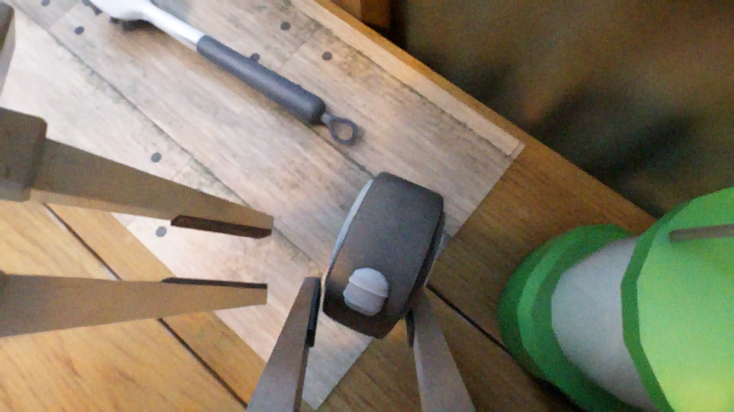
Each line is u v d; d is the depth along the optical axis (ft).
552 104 1.196
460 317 0.944
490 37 1.142
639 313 0.433
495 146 1.040
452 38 1.334
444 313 0.947
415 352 0.500
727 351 0.384
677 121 0.956
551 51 1.053
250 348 0.955
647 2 0.794
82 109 1.147
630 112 1.033
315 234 1.011
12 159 0.324
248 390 0.931
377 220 0.495
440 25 1.305
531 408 0.885
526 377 0.901
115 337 0.982
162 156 1.093
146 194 0.388
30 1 1.257
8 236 1.067
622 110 1.058
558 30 0.997
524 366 0.860
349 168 1.050
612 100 1.079
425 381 0.433
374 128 1.075
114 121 1.130
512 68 1.249
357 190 1.033
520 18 1.053
